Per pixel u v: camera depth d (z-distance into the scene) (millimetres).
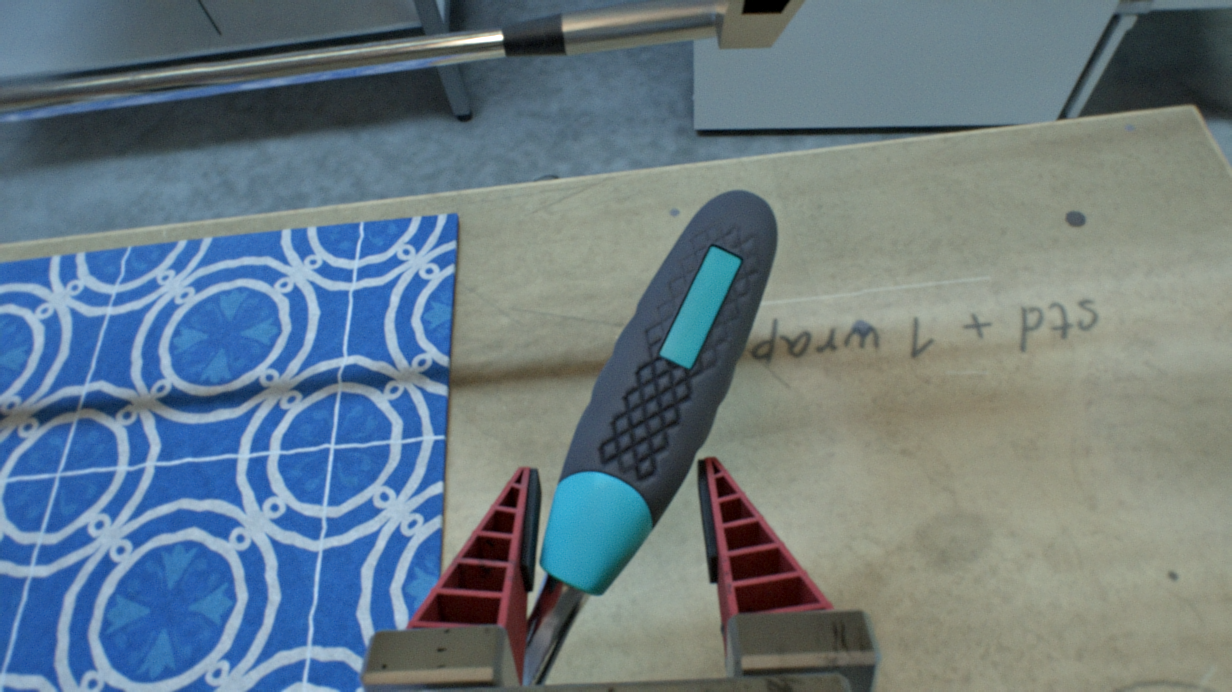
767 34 248
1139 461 296
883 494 299
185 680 288
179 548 311
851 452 308
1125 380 311
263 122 1721
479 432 328
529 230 375
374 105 1713
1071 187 357
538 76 1708
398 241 373
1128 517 287
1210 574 275
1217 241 337
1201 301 324
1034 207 354
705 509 195
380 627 290
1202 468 292
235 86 267
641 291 353
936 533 290
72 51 1538
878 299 339
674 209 372
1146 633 268
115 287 377
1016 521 290
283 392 340
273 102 1748
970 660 269
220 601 300
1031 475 297
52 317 372
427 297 357
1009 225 351
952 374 320
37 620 303
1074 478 295
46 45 1555
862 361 326
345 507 312
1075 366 316
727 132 1580
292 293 365
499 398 334
